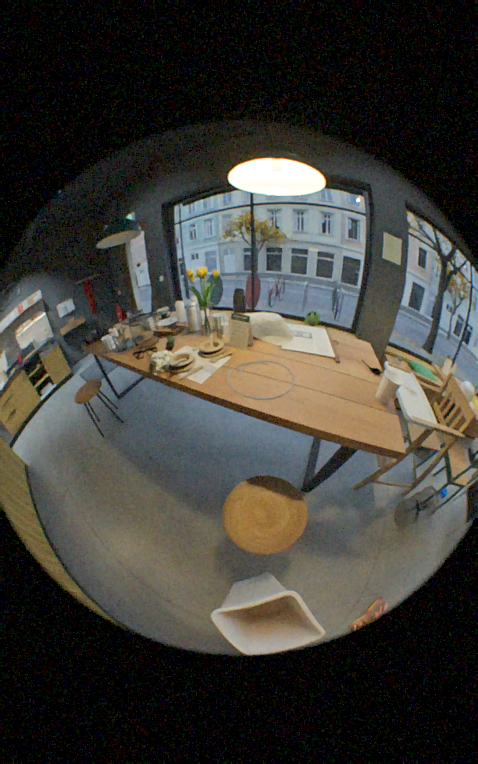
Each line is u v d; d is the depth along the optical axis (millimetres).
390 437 375
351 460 1030
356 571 386
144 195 1048
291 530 430
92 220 1178
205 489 952
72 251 1284
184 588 413
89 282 2044
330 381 592
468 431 631
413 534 382
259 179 339
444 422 453
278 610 285
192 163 610
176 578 463
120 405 1538
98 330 1023
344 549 549
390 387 430
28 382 1117
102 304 2637
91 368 2213
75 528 489
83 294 2087
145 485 934
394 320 1164
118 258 2076
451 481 288
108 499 790
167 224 1519
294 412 485
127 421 1375
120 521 688
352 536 603
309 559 556
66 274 1469
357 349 809
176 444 1215
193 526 756
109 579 278
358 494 819
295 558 578
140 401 1585
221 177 805
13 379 769
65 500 634
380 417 440
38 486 561
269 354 751
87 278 1989
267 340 853
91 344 1087
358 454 1057
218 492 939
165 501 865
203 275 687
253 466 1079
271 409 498
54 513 471
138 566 466
